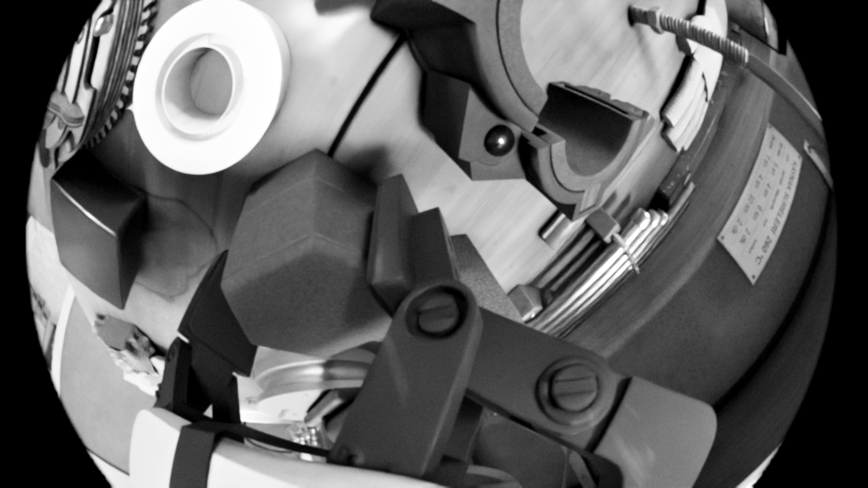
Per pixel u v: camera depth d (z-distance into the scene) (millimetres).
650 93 124
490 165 72
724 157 181
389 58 78
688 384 182
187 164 52
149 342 101
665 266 251
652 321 263
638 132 71
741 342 129
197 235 85
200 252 91
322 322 69
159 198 65
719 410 116
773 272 102
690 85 108
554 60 93
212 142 53
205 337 54
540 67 94
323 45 63
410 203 68
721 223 198
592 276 184
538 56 90
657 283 256
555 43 86
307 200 62
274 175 81
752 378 84
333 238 57
